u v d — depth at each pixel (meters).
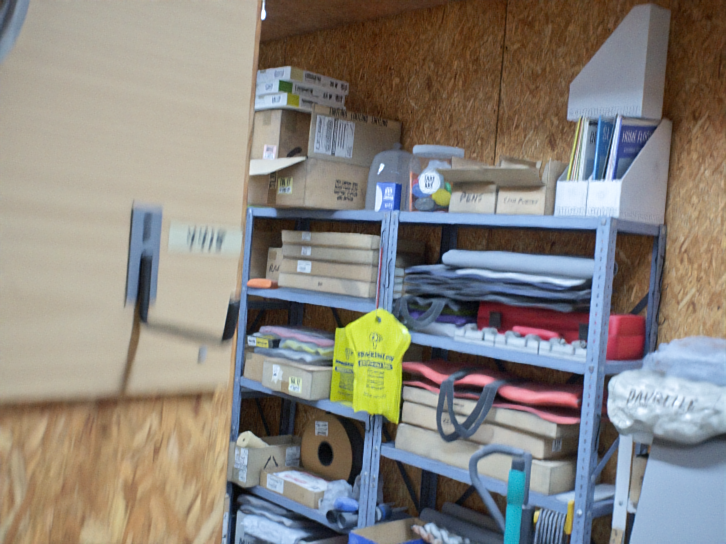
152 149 0.676
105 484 0.691
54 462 0.661
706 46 2.393
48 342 0.631
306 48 3.699
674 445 2.015
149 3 0.666
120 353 0.670
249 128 0.760
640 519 2.017
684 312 2.407
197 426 0.746
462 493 2.964
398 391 2.775
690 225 2.405
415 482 3.127
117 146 0.656
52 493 0.662
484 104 2.965
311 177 2.953
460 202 2.639
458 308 2.691
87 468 0.680
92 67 0.639
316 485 3.187
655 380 2.049
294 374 3.114
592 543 2.579
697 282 2.383
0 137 0.598
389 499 3.221
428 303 2.754
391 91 3.304
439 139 3.112
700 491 1.942
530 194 2.449
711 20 2.385
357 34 3.462
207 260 0.717
